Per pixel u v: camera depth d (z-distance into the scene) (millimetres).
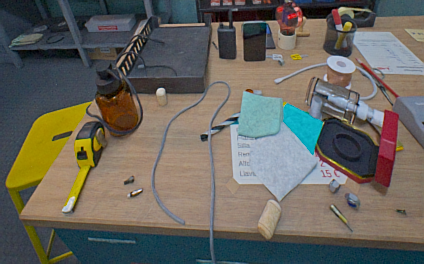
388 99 537
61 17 2578
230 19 666
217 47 772
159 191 408
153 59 748
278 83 615
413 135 456
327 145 445
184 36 859
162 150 475
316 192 387
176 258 470
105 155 475
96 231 440
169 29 916
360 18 840
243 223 359
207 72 677
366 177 385
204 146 475
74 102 1773
